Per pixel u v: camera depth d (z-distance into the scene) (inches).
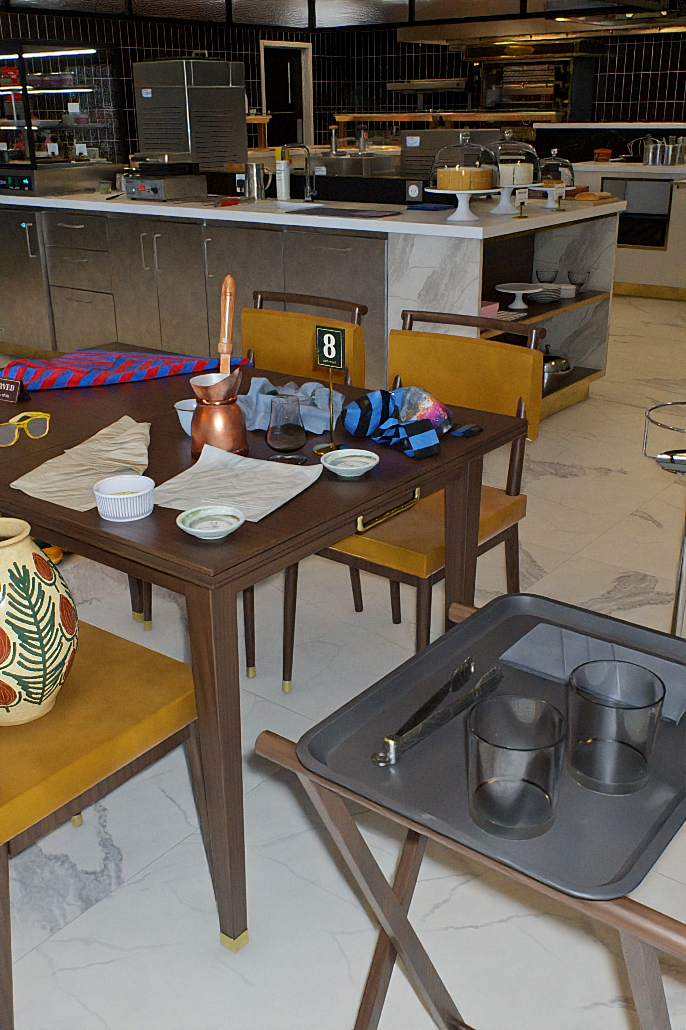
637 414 179.91
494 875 72.79
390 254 154.76
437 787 35.31
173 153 188.64
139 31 421.97
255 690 96.36
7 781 53.48
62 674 57.96
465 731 38.45
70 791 54.78
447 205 168.56
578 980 63.97
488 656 43.65
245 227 177.82
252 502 60.22
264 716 92.22
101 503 57.98
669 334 241.51
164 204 184.30
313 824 78.24
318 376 104.69
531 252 189.72
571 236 184.83
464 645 44.41
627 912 30.23
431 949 66.49
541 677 41.99
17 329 219.99
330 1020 61.43
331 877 72.83
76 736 57.24
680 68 433.53
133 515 58.09
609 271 182.35
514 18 348.92
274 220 165.94
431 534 83.51
